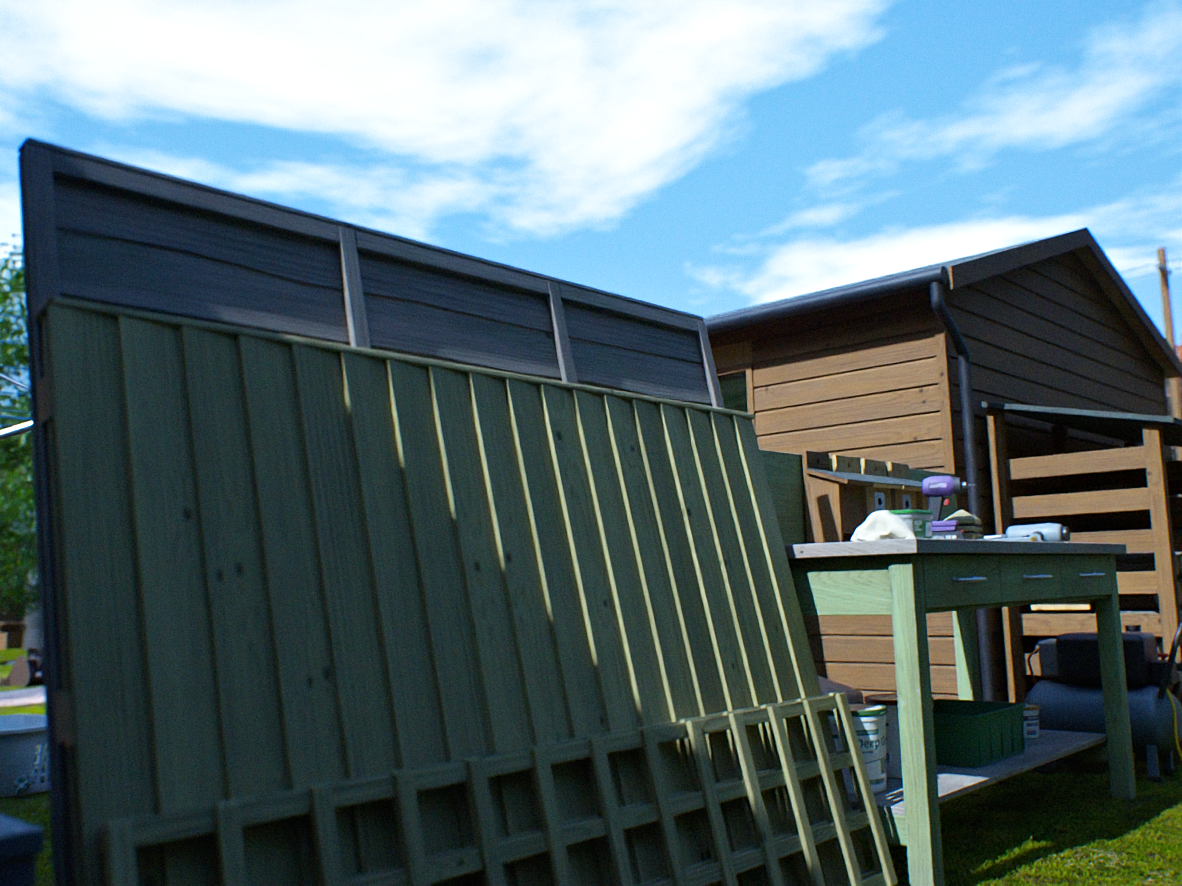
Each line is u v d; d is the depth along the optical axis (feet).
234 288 6.464
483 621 6.522
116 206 6.069
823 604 9.307
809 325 17.064
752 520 9.041
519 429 7.324
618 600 7.450
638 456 8.219
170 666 5.055
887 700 10.044
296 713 5.431
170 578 5.206
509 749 6.335
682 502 8.392
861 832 8.911
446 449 6.776
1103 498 14.873
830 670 16.372
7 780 14.101
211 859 4.901
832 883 8.107
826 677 16.405
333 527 5.978
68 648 4.785
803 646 8.946
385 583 6.096
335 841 5.160
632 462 8.122
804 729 8.422
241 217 6.601
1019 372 17.491
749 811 7.561
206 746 5.065
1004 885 8.835
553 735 6.626
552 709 6.698
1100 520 17.359
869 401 16.262
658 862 6.906
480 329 7.911
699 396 9.693
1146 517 16.897
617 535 7.705
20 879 4.188
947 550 9.027
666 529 8.118
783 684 8.527
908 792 8.619
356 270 7.135
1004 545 9.902
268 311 6.583
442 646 6.234
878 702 10.101
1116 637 12.160
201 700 5.123
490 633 6.536
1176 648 12.867
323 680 5.628
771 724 8.084
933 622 15.320
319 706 5.555
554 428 7.591
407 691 5.960
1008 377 17.163
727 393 28.968
